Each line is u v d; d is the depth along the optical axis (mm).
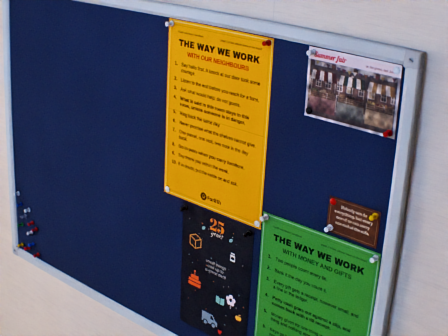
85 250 1532
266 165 1170
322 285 1151
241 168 1204
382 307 1082
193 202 1293
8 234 1739
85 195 1489
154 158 1332
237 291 1274
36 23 1469
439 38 945
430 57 960
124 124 1363
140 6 1261
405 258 1055
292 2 1080
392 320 1093
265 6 1112
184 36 1218
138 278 1440
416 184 1017
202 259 1311
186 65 1230
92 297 1547
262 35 1117
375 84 1011
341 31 1038
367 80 1018
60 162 1519
